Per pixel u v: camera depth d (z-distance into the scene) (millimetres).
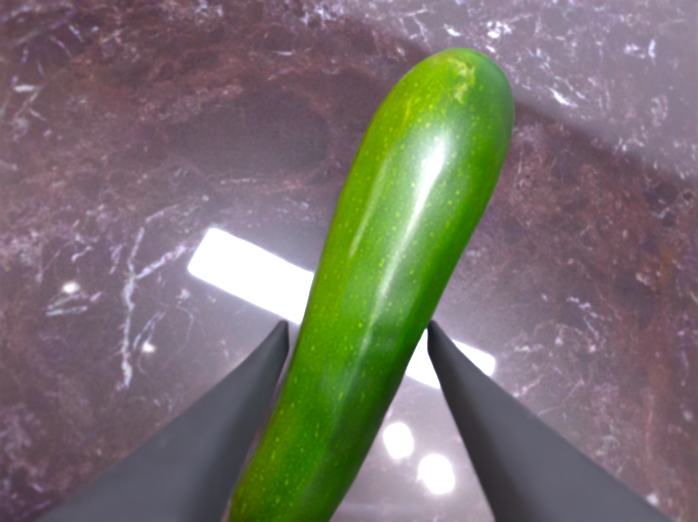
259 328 190
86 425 172
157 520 55
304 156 212
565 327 210
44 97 201
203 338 185
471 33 243
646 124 245
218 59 218
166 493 60
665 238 229
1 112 196
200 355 184
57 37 208
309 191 208
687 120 250
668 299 221
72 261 185
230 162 206
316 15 232
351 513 177
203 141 206
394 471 184
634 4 266
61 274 184
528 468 65
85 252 187
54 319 179
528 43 247
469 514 184
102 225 191
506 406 84
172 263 191
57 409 172
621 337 212
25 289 180
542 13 254
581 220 225
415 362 196
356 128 219
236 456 82
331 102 221
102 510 56
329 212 207
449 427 191
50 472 166
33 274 182
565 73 246
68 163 195
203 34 220
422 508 182
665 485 198
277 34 226
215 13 223
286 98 218
